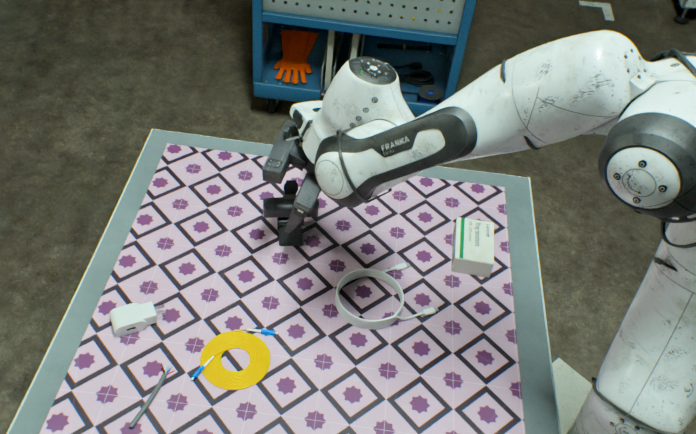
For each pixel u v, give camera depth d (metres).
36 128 2.719
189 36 3.213
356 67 1.063
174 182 1.435
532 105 0.854
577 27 3.499
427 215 1.424
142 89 2.930
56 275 2.263
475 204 1.456
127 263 1.287
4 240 2.344
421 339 1.221
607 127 0.854
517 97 0.864
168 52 3.118
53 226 2.399
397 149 0.949
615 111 0.825
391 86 1.063
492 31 3.429
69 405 1.097
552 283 2.389
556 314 2.302
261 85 2.725
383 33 2.546
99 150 2.665
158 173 1.449
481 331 1.242
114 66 3.019
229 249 1.326
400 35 2.545
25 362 2.052
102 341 1.175
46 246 2.339
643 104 0.788
